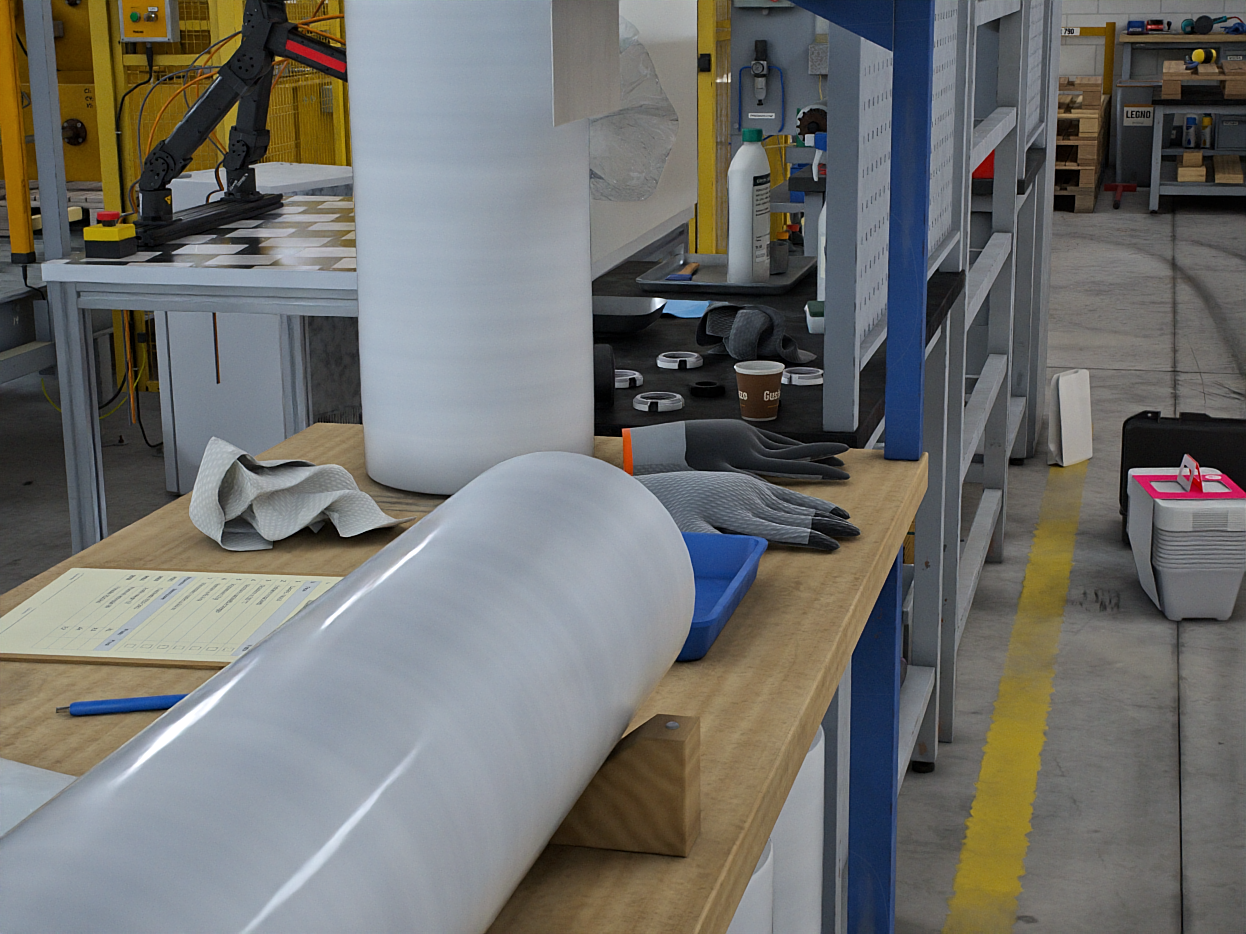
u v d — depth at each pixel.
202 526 1.753
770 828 1.256
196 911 0.679
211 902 0.687
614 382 2.363
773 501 1.771
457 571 1.009
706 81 6.886
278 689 0.842
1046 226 5.774
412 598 0.963
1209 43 12.880
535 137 1.833
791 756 1.321
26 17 5.426
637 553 1.158
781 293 3.157
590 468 1.218
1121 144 12.435
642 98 3.848
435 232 1.836
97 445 3.718
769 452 1.963
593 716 1.025
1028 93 5.003
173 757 0.771
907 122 1.950
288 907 0.713
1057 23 5.751
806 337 2.809
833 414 2.238
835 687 1.502
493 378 1.868
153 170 3.852
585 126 1.894
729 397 2.430
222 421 5.305
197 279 3.544
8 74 5.437
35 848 0.695
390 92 1.821
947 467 3.579
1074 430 5.709
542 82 1.826
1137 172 12.287
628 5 3.702
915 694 3.378
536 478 1.181
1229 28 12.898
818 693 1.421
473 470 1.887
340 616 0.936
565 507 1.143
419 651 0.911
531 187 1.841
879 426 2.650
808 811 1.915
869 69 2.324
